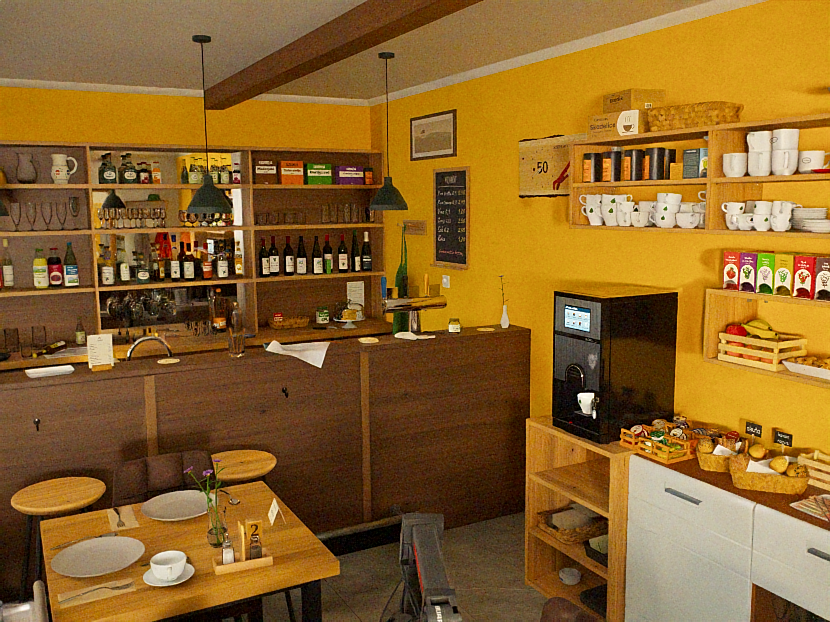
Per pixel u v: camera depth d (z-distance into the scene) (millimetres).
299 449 3903
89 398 3400
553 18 3453
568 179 4076
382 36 3181
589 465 3772
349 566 3962
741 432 3258
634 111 3338
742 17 3106
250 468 3269
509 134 4560
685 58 3374
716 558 2801
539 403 4494
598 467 3743
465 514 4440
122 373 3451
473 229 4982
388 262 6111
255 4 3161
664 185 3421
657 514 3045
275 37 3795
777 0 2965
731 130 2928
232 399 3708
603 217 3512
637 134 3249
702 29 3283
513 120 4515
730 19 3157
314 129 6003
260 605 2761
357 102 6115
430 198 5446
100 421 3433
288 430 3863
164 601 2157
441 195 5284
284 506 2825
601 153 3704
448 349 4257
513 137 4527
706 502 2828
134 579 2286
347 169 6003
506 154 4602
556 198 4221
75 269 5139
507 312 4713
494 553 4093
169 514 2741
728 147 2961
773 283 2781
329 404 3953
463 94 4969
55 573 2327
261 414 3786
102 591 2211
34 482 3333
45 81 5052
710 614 2844
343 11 3291
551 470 3708
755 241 3129
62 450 3372
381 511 4173
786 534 2536
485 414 4426
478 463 4442
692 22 3327
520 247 4546
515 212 4564
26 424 3292
